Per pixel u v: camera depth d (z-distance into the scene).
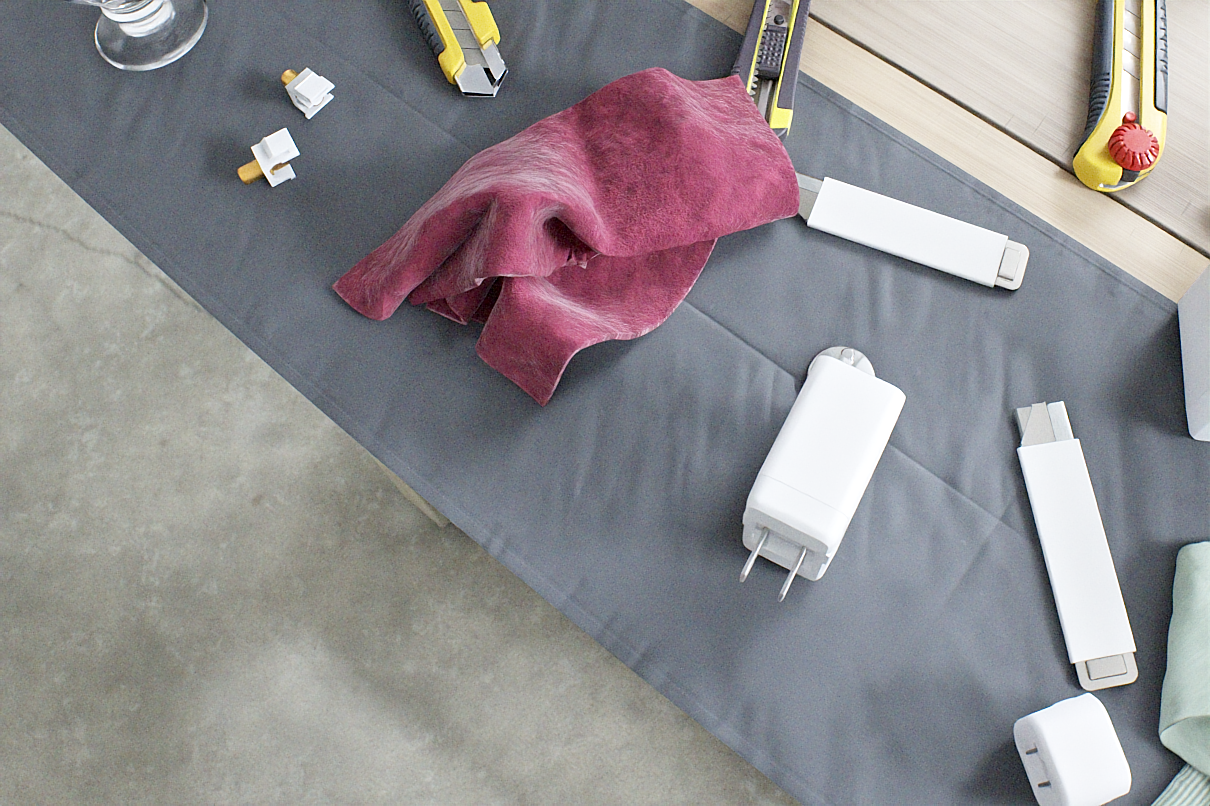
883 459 0.493
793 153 0.569
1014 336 0.521
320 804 1.198
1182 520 0.480
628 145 0.535
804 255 0.541
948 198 0.557
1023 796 0.426
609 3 0.614
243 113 0.577
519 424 0.499
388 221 0.547
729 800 1.209
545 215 0.499
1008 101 0.587
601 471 0.489
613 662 1.280
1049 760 0.399
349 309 0.525
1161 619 0.459
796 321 0.524
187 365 1.449
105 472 1.376
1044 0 0.621
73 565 1.318
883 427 0.430
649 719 1.250
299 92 0.560
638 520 0.479
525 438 0.496
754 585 0.466
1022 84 0.593
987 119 0.582
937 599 0.463
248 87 0.585
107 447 1.392
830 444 0.425
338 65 0.593
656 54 0.598
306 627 1.292
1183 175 0.566
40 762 1.206
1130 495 0.485
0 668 1.255
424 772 1.217
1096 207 0.557
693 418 0.501
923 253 0.538
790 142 0.572
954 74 0.595
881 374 0.512
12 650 1.266
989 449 0.495
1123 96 0.581
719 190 0.521
